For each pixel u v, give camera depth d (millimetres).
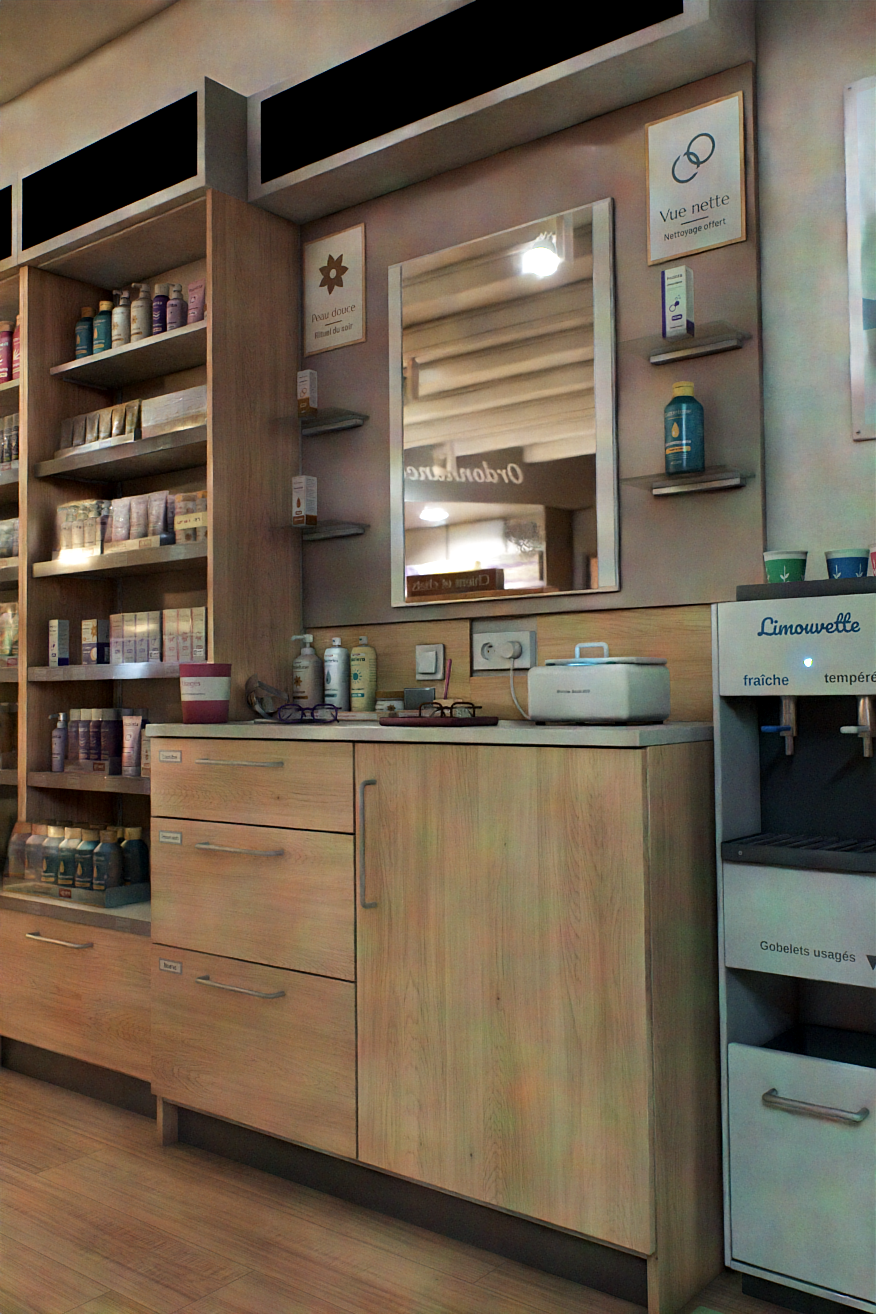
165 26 3358
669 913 1843
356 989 2158
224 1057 2370
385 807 2118
